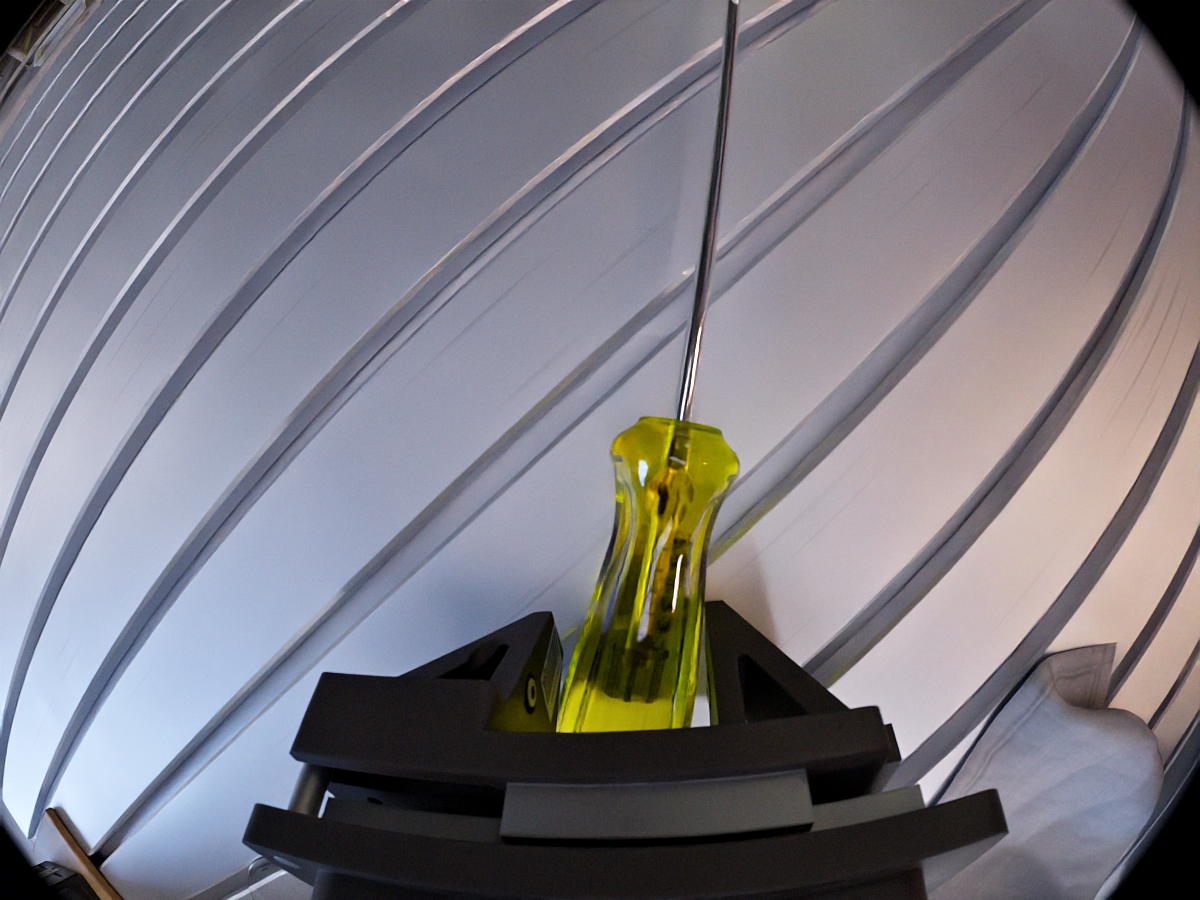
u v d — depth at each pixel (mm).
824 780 66
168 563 154
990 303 131
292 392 151
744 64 141
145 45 171
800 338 137
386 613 145
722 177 125
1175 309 121
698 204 141
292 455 163
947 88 146
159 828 153
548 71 147
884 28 137
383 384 148
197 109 168
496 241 159
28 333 169
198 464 154
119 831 170
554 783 68
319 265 152
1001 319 131
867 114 137
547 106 147
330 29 157
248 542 151
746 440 137
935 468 132
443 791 75
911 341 145
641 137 143
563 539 141
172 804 152
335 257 151
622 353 154
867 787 68
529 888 53
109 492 169
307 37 158
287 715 147
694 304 125
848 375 136
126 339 160
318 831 60
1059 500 127
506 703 85
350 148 153
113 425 159
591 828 62
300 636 149
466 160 148
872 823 53
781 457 148
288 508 149
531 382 144
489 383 145
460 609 143
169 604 167
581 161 153
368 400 148
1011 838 119
